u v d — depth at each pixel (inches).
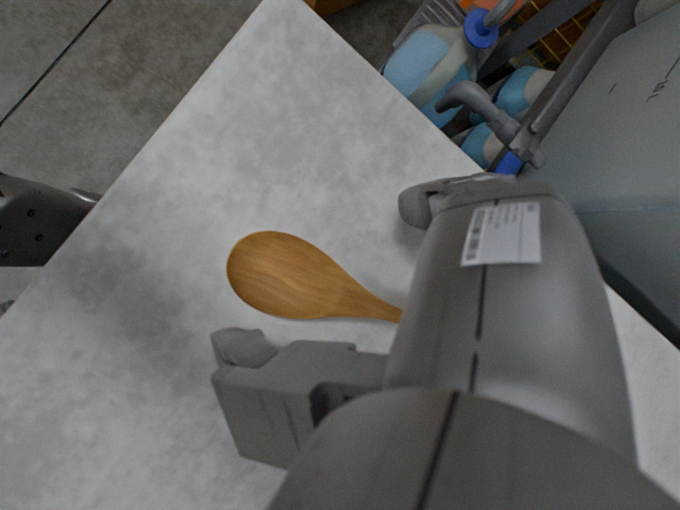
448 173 9.24
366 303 8.33
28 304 7.23
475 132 36.69
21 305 7.20
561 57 43.69
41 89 36.81
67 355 7.44
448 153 9.21
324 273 8.29
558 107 18.24
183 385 8.00
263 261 8.11
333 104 8.44
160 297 7.79
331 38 8.34
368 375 3.29
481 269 2.70
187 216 7.82
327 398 3.45
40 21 36.50
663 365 11.35
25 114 36.61
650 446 11.41
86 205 18.45
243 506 8.47
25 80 36.46
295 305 8.14
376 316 8.40
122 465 7.80
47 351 7.35
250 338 4.70
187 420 8.06
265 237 7.93
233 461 8.36
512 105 36.97
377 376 3.24
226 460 8.32
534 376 2.03
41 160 37.14
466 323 2.44
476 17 20.63
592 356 2.14
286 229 8.34
